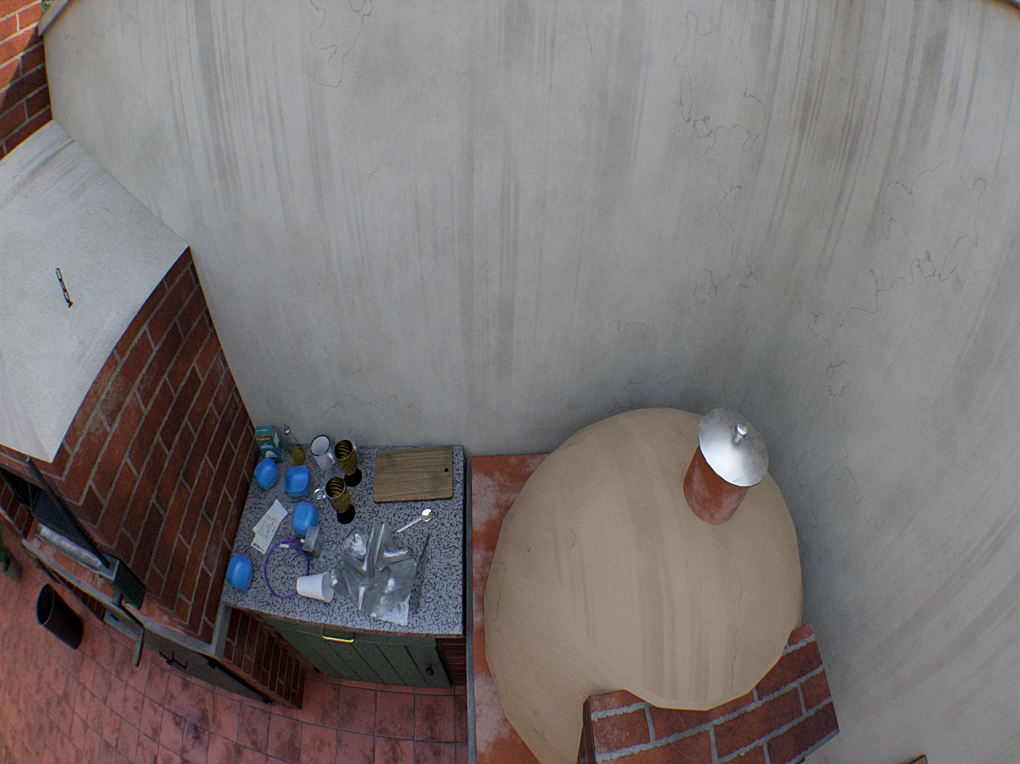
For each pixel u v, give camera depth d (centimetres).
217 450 112.4
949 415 52.8
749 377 146.3
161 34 56.8
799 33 73.5
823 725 54.8
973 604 36.6
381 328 120.9
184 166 80.6
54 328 46.4
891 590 66.1
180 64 64.1
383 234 104.0
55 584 124.0
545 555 88.2
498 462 152.3
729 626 66.5
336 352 124.3
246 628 115.2
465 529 144.9
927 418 60.4
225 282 104.2
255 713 137.1
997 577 30.9
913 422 65.3
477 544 130.1
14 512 67.9
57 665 89.6
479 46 79.5
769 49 77.8
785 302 122.8
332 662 140.2
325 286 110.6
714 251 114.0
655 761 57.6
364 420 142.3
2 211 30.5
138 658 58.3
